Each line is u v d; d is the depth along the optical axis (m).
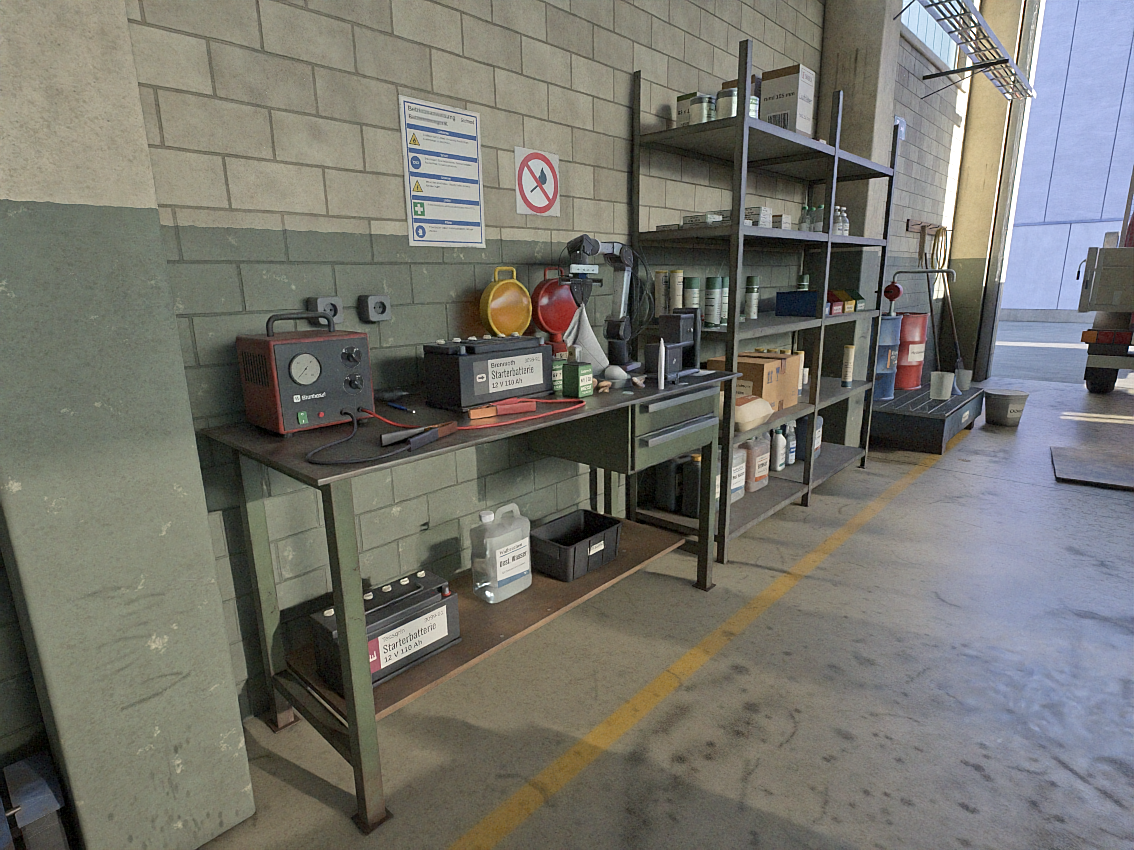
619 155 2.542
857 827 1.375
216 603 1.297
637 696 1.816
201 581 1.268
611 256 2.304
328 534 1.245
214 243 1.505
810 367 4.143
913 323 4.716
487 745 1.635
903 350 4.769
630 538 2.449
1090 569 2.539
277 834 1.381
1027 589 2.388
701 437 2.201
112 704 1.183
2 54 0.946
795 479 3.337
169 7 1.372
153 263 1.127
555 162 2.283
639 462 1.940
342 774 1.546
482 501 2.271
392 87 1.780
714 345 3.332
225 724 1.348
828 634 2.112
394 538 2.013
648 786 1.495
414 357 1.967
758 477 3.152
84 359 1.074
